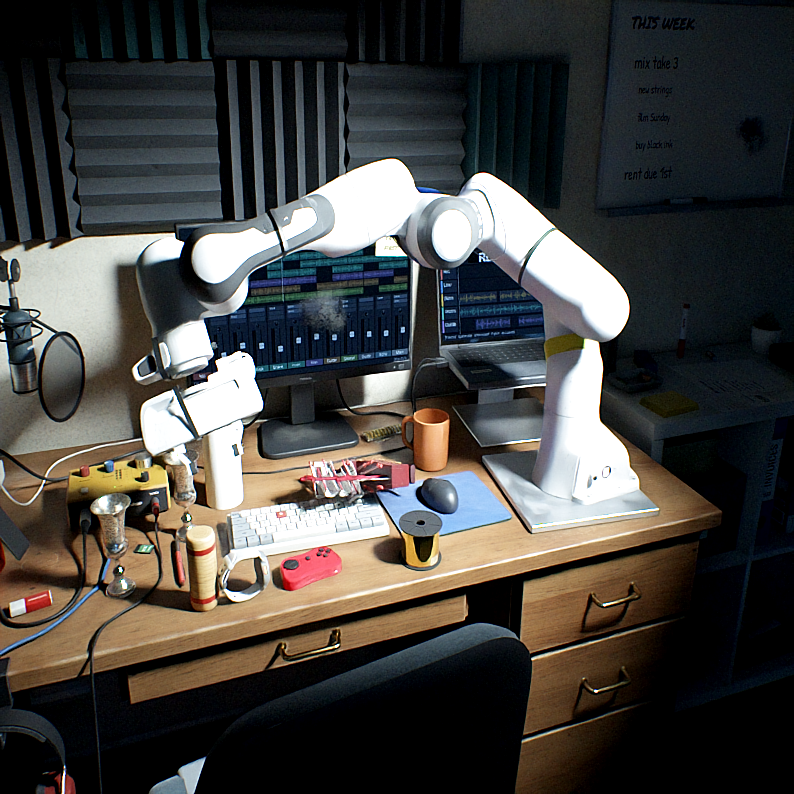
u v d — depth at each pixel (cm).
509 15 175.7
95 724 109.7
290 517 135.5
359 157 168.2
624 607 144.4
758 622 223.3
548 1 177.9
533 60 180.8
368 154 169.3
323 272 161.6
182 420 117.5
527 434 172.5
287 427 173.7
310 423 175.8
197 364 117.5
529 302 186.0
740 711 205.9
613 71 187.6
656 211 197.4
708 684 209.5
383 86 168.2
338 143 165.9
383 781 78.4
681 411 177.7
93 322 163.5
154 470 145.5
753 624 222.5
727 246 217.2
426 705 77.8
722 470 201.7
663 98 194.7
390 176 121.9
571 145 190.8
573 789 154.4
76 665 107.3
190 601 118.6
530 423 178.0
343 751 74.1
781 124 209.9
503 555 130.3
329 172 169.3
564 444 143.5
